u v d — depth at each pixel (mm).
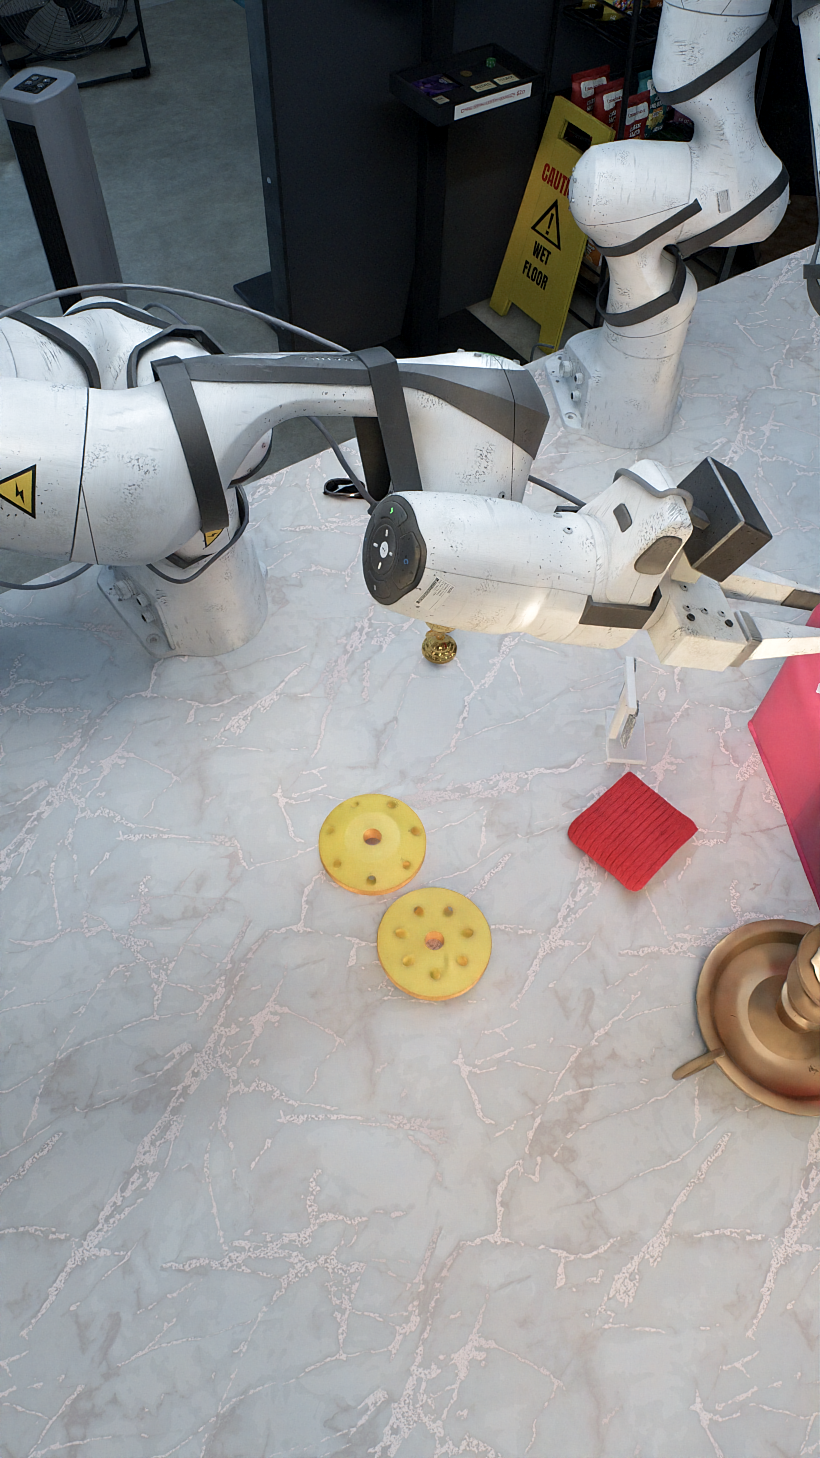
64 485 577
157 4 3983
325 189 2336
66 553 614
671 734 1138
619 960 994
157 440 593
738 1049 932
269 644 1192
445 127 2191
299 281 2490
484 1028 955
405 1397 791
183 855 1044
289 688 1159
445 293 2819
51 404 578
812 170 2642
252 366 608
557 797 1091
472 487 667
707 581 704
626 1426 783
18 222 3106
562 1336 817
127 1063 929
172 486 602
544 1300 832
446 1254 849
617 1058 942
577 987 979
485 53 2093
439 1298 831
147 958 984
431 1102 917
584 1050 946
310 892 1025
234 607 1147
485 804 1085
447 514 599
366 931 1004
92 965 978
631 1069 937
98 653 1180
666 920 1018
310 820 1069
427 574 597
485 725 1139
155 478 596
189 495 610
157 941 993
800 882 1044
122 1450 766
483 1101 919
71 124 1643
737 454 1389
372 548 632
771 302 1583
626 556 624
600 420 1370
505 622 631
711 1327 822
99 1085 917
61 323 807
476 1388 796
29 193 1721
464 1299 831
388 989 973
